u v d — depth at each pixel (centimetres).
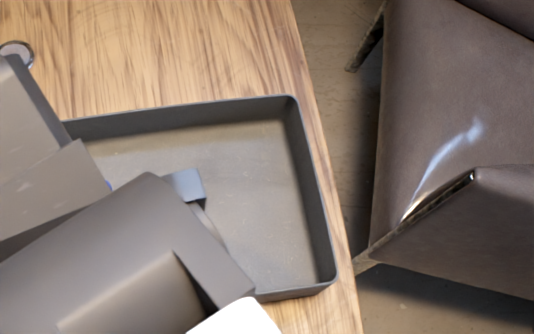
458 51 100.6
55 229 17.8
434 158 99.1
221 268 15.6
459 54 100.4
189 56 60.2
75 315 15.8
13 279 16.6
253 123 58.5
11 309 16.1
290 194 57.6
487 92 97.7
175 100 59.4
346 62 151.8
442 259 101.1
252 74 59.8
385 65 114.5
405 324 141.6
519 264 92.9
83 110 59.4
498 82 97.7
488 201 74.8
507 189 71.4
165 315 16.4
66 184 20.7
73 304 15.9
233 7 61.1
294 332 56.0
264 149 58.3
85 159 20.6
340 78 151.1
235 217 57.3
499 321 141.5
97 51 60.4
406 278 143.2
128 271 16.0
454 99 98.9
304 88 59.6
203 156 58.2
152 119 55.5
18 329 15.9
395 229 98.6
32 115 19.9
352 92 150.5
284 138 58.4
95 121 54.3
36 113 19.9
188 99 59.4
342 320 56.1
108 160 58.2
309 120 59.1
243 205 57.5
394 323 141.7
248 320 15.1
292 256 56.7
